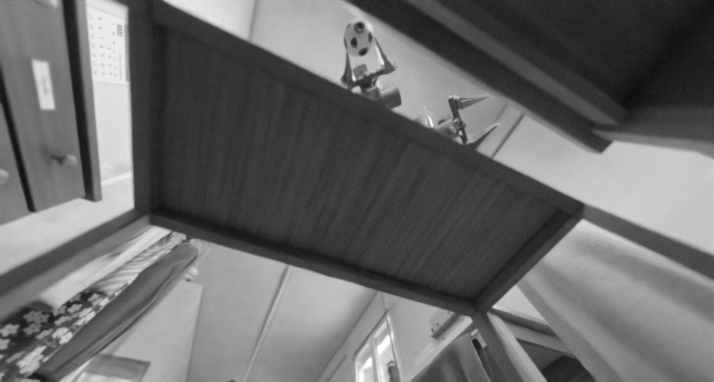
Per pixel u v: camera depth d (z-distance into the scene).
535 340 0.846
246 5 1.560
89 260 0.317
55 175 0.454
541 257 0.484
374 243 0.491
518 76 0.350
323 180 0.418
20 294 0.246
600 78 0.354
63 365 0.611
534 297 0.794
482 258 0.520
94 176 0.526
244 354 3.751
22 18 0.334
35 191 0.431
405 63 1.865
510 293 1.399
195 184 0.414
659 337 0.469
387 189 0.430
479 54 0.334
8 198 0.396
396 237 0.485
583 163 1.276
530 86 0.357
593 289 0.595
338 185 0.424
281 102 0.354
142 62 0.299
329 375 3.716
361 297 3.181
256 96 0.349
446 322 1.723
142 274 0.884
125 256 0.605
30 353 0.495
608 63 0.345
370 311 3.142
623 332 0.532
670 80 0.323
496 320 0.824
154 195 0.404
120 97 0.930
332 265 0.489
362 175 0.416
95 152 0.508
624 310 0.529
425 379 0.894
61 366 0.608
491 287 0.548
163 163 0.394
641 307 0.512
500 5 0.308
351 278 0.497
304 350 3.747
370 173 0.414
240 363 3.873
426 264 0.524
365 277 0.499
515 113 1.907
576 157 1.322
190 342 3.416
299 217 0.454
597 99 0.330
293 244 0.485
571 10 0.313
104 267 0.554
